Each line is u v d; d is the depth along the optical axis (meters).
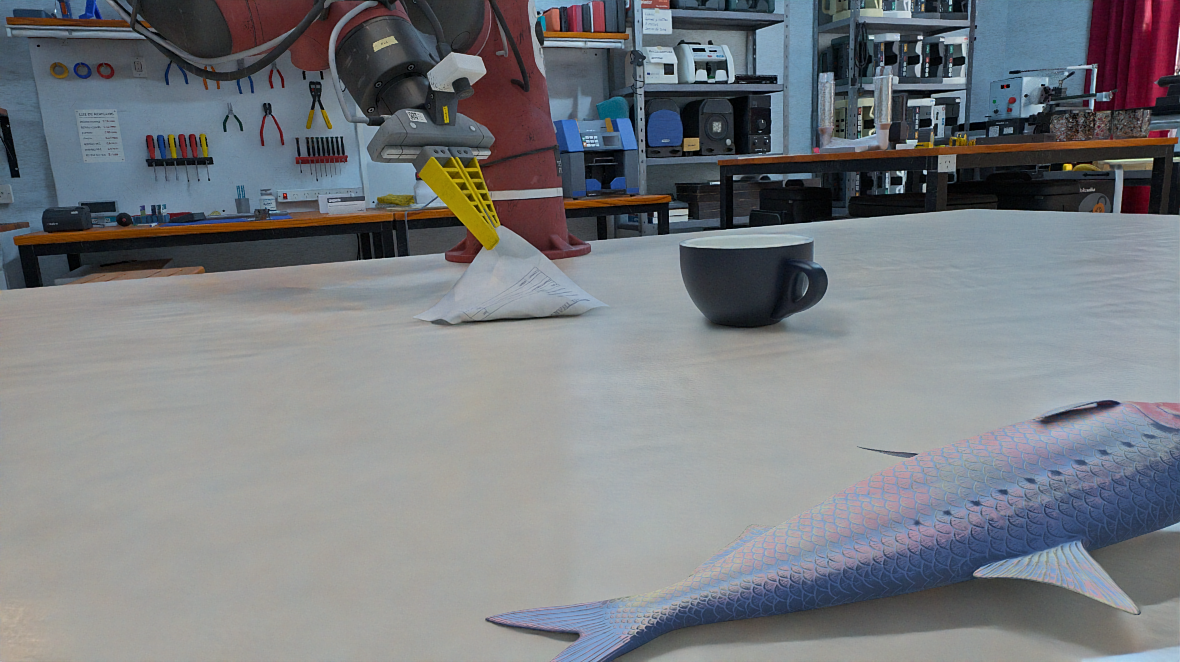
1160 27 4.112
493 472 0.302
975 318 0.542
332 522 0.264
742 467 0.296
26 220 3.146
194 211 3.362
